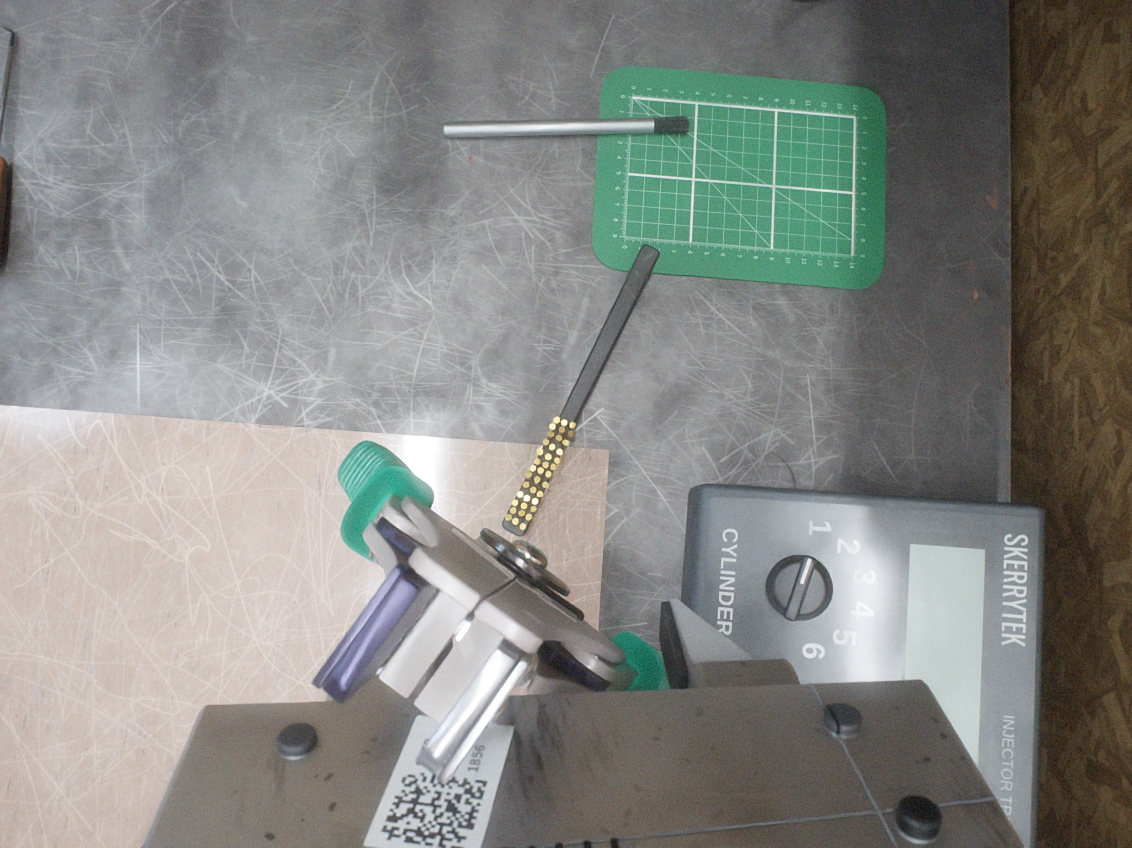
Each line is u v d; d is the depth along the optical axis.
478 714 0.115
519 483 0.534
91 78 0.558
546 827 0.129
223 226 0.549
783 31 0.580
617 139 0.563
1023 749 0.443
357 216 0.553
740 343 0.553
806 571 0.459
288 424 0.536
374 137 0.560
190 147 0.555
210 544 0.522
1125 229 0.465
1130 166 0.464
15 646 0.511
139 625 0.515
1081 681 0.474
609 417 0.544
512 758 0.140
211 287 0.544
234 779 0.137
